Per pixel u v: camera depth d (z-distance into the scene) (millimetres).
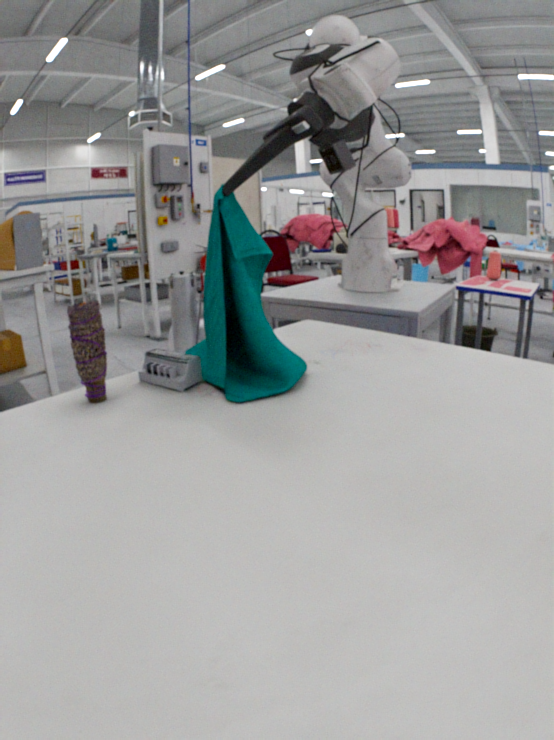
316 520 263
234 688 135
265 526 260
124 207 16034
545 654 112
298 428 399
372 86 465
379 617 172
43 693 116
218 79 13388
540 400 400
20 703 105
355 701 122
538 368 499
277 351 487
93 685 128
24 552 218
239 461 345
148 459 350
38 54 8476
